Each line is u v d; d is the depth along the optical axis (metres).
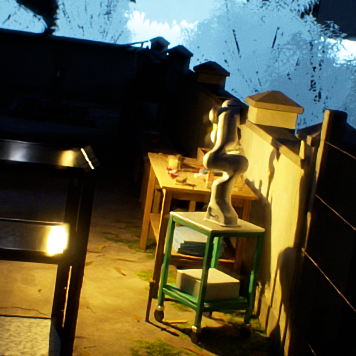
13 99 15.926
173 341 5.313
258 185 6.443
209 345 5.332
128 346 5.137
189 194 5.971
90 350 5.002
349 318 6.269
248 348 5.376
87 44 17.106
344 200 5.172
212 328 5.629
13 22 18.754
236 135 5.447
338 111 4.964
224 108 5.559
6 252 4.133
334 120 4.957
